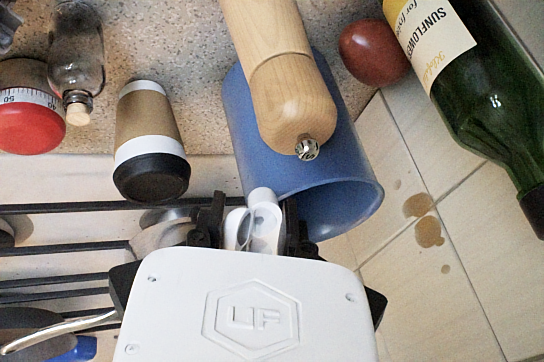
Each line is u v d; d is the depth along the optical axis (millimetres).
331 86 410
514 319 358
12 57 369
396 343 491
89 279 697
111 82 417
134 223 666
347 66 415
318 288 191
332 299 187
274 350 159
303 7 395
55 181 536
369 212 414
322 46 440
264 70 268
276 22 281
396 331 491
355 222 428
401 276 482
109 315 606
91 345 1051
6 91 349
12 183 520
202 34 395
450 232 418
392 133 491
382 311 215
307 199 459
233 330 166
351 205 432
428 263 445
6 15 281
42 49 369
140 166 363
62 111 374
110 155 523
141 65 408
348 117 401
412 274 466
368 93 520
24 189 535
